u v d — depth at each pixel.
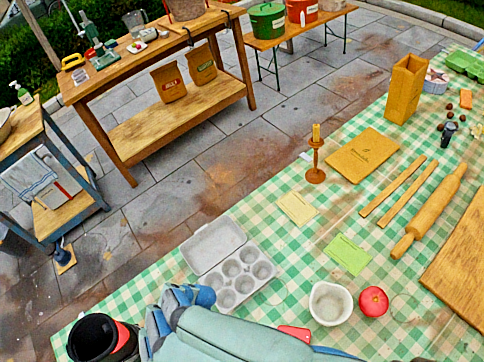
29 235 1.479
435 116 0.849
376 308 0.497
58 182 1.583
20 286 1.519
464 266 0.535
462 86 0.924
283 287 0.612
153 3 3.448
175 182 1.837
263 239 0.694
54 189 1.588
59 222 1.609
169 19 1.474
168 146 2.069
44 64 3.006
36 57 2.934
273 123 2.025
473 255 0.544
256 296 0.610
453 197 0.661
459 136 0.780
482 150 0.731
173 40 1.374
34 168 1.228
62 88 1.317
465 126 0.801
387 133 0.837
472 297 0.491
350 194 0.728
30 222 1.856
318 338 0.531
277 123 2.018
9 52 2.638
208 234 0.719
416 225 0.590
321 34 2.805
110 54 1.399
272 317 0.575
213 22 1.443
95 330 0.425
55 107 2.815
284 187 0.779
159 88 1.869
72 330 0.383
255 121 2.072
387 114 0.864
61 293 1.455
